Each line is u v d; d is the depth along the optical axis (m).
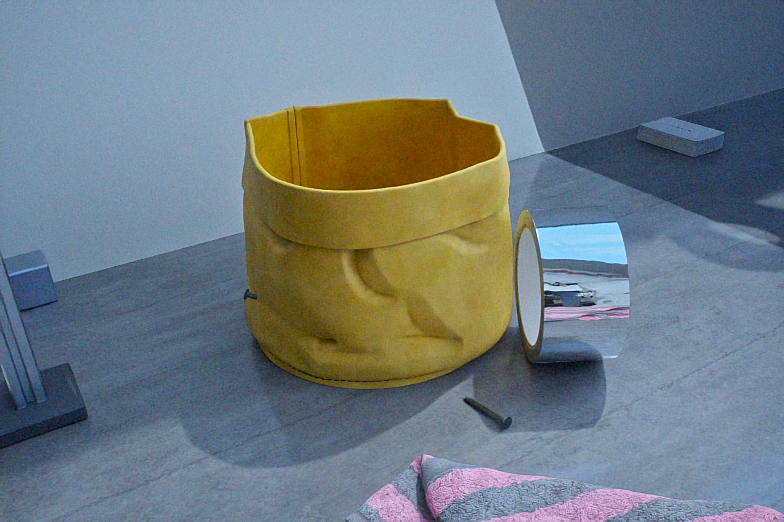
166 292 0.643
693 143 0.880
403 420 0.480
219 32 0.658
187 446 0.466
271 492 0.428
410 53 0.768
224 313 0.608
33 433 0.477
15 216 0.628
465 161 0.582
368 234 0.461
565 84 0.898
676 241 0.691
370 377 0.504
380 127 0.617
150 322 0.600
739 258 0.657
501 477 0.391
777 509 0.402
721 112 1.039
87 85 0.618
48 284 0.626
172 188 0.690
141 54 0.631
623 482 0.424
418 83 0.787
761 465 0.432
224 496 0.427
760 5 1.033
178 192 0.695
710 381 0.503
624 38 0.920
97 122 0.633
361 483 0.432
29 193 0.626
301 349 0.514
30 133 0.609
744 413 0.473
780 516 0.342
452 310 0.497
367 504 0.398
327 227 0.461
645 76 0.966
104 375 0.537
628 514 0.361
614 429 0.464
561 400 0.492
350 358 0.499
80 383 0.530
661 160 0.881
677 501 0.363
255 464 0.449
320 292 0.484
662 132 0.913
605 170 0.859
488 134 0.552
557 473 0.433
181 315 0.608
